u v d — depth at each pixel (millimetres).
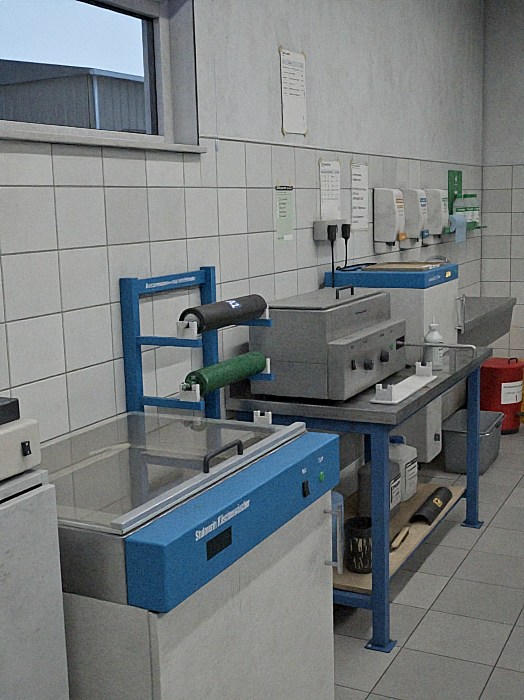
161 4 2708
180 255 2705
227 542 1627
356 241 4007
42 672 1436
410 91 4584
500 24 5820
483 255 6106
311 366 2863
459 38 5358
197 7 2723
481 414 5086
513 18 5778
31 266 2122
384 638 2891
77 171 2255
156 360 2617
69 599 1550
